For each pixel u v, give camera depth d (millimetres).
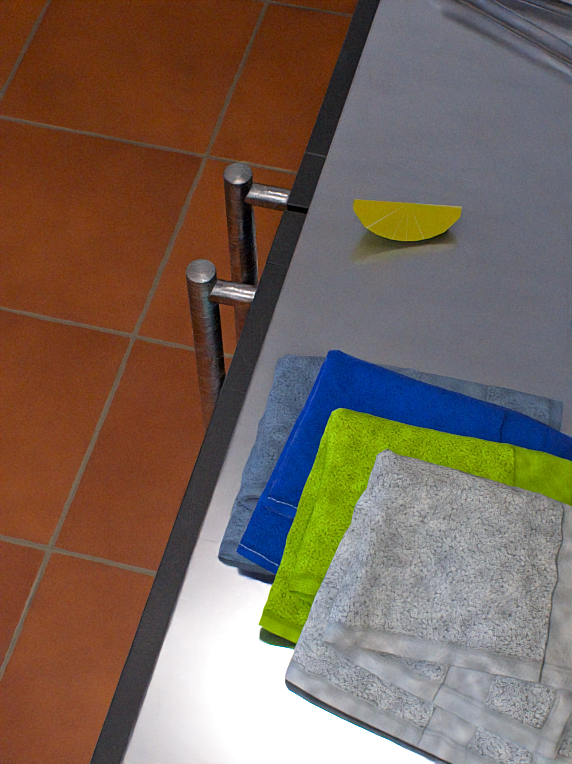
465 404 969
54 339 2150
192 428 2067
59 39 2468
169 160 2325
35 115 2380
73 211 2275
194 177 2306
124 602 1930
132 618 1918
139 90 2404
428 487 903
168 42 2459
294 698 895
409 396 973
